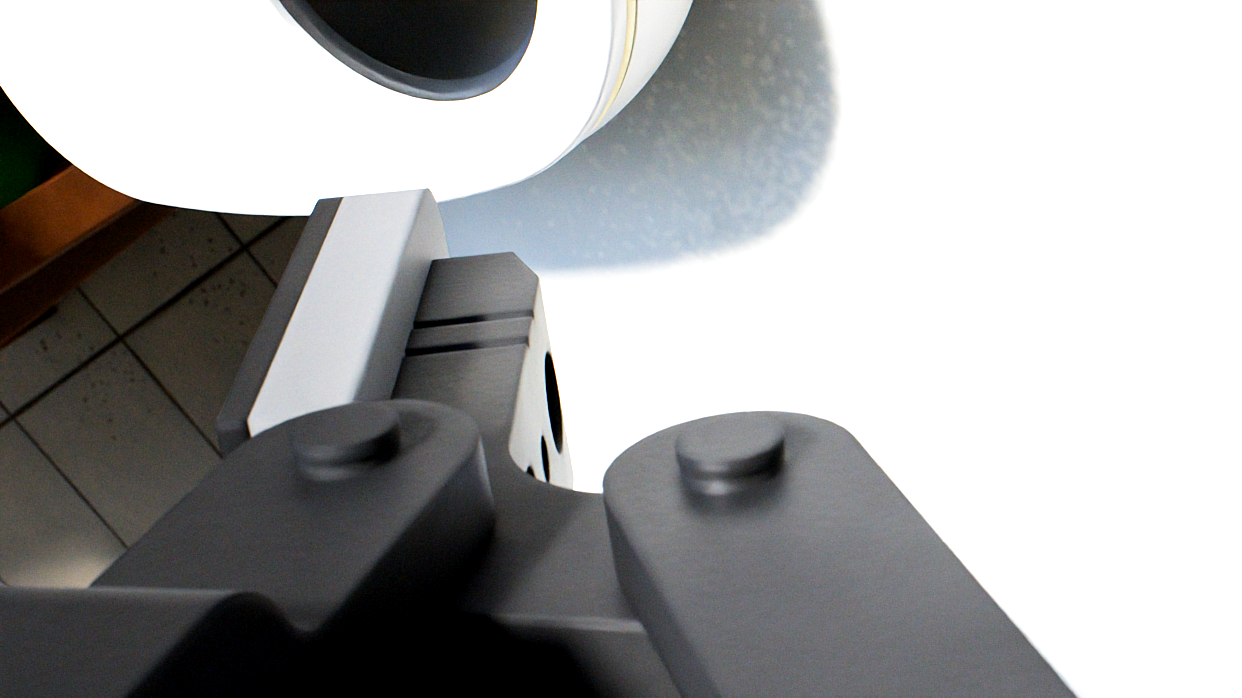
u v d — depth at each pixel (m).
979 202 0.256
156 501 1.884
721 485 0.102
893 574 0.094
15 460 1.935
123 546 1.941
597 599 0.104
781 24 0.254
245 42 0.245
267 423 0.114
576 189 0.280
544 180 0.282
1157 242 0.249
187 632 0.083
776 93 0.259
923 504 0.286
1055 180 0.250
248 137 0.253
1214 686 0.283
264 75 0.247
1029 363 0.266
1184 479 0.267
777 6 0.252
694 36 0.260
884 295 0.270
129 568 0.098
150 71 0.254
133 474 1.876
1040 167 0.250
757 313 0.280
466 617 0.103
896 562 0.095
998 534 0.284
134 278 1.732
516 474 0.116
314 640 0.092
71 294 1.775
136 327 1.764
